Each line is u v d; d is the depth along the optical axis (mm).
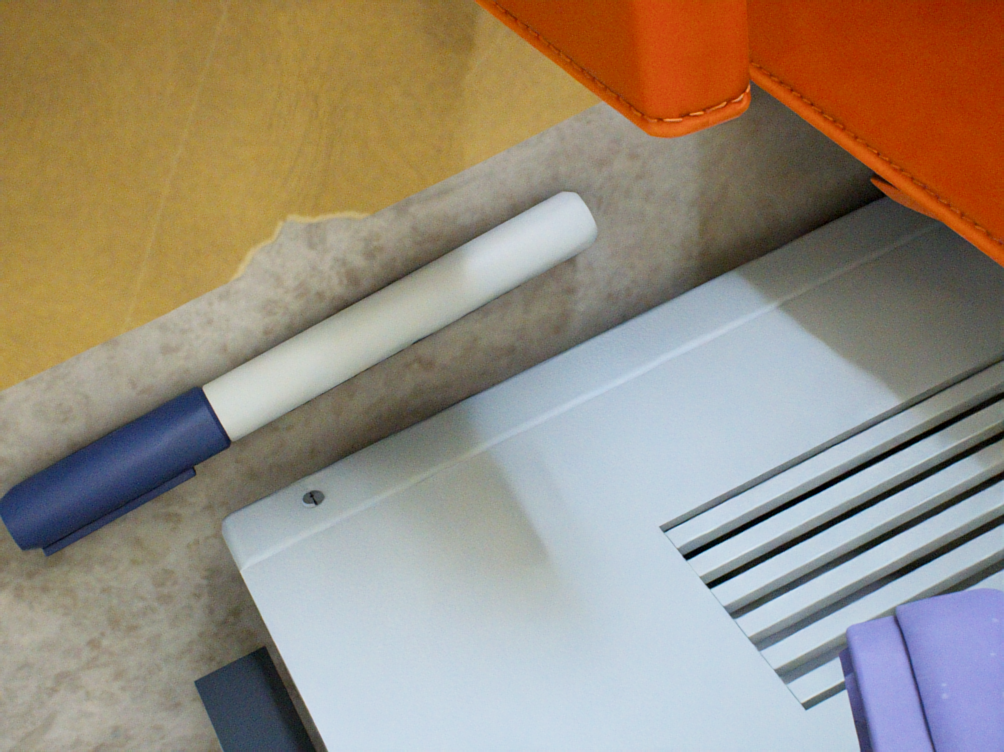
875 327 396
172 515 414
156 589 423
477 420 405
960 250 408
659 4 259
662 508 371
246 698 381
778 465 373
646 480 379
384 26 371
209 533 420
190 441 389
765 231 439
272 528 395
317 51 368
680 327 412
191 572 424
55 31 345
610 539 369
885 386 382
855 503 363
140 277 377
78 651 423
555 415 401
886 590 342
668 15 260
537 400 405
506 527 378
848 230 423
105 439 390
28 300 371
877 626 117
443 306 397
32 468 393
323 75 372
